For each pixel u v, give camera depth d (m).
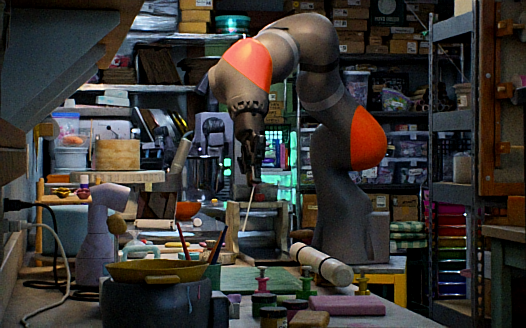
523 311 3.684
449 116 3.860
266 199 2.714
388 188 7.262
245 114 2.504
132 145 3.484
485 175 3.587
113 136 6.401
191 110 7.456
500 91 3.547
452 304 3.959
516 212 3.520
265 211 2.703
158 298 1.440
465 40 4.089
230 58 2.550
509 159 3.618
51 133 4.202
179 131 7.131
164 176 3.537
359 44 7.213
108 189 2.102
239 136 2.511
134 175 3.393
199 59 6.962
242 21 7.038
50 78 1.403
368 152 3.108
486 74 3.582
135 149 3.497
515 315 3.678
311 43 2.871
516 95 0.532
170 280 1.425
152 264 1.580
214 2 7.033
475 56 3.615
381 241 3.140
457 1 4.001
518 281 3.679
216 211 4.243
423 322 1.652
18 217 2.793
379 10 7.280
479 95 3.604
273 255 2.561
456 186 3.794
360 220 3.129
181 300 1.450
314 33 2.861
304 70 2.951
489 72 3.585
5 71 1.391
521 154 3.626
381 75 7.404
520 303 3.682
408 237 6.808
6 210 1.950
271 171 7.151
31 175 4.009
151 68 6.899
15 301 1.894
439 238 6.894
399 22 7.306
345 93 3.057
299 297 1.903
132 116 6.916
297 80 3.036
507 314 3.510
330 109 3.030
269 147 7.256
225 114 6.013
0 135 0.537
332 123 3.058
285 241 2.686
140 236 2.959
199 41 7.181
